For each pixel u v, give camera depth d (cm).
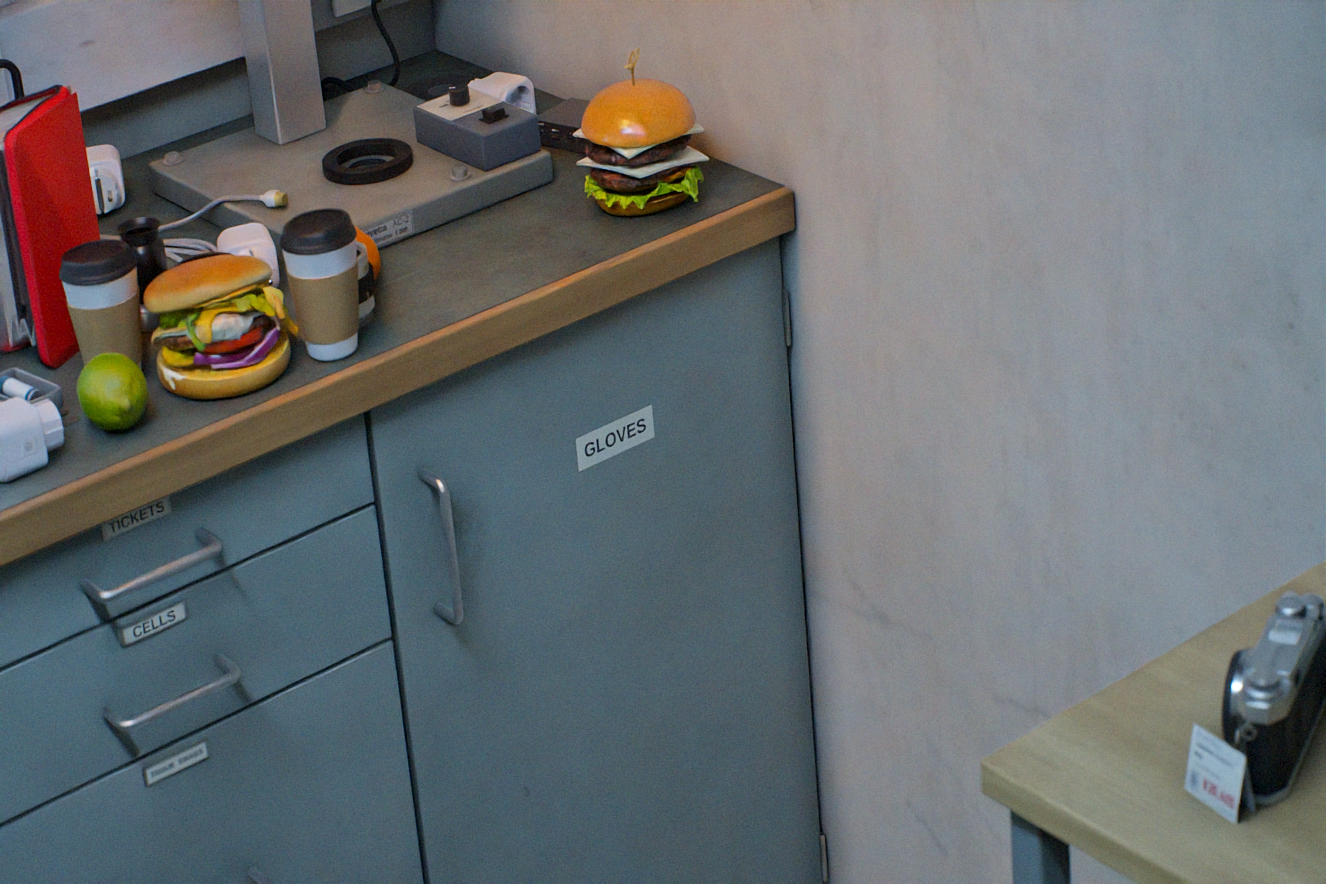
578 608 274.2
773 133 275.5
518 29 306.2
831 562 288.4
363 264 255.4
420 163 281.9
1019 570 264.7
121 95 292.8
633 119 268.5
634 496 275.1
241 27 289.0
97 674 242.7
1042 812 195.2
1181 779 194.8
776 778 296.8
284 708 255.7
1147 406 244.5
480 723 270.2
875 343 272.2
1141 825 190.6
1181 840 188.7
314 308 248.3
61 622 239.3
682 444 277.2
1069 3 237.9
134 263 247.3
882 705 288.4
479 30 312.5
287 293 264.9
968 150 253.4
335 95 310.4
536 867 279.2
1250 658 192.4
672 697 284.7
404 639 262.1
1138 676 206.5
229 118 306.7
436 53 319.1
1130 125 236.3
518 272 264.0
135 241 257.1
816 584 291.6
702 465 279.5
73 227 255.8
